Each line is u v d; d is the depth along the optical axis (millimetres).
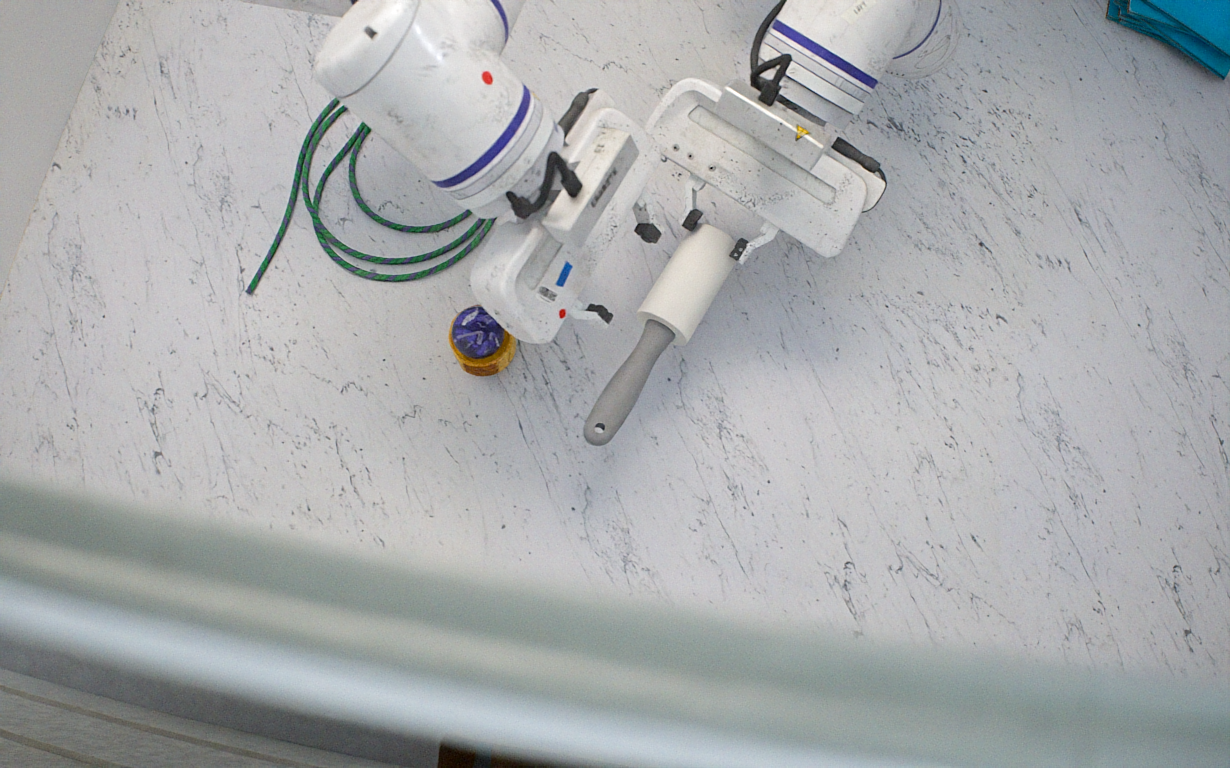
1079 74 1064
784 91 776
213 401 945
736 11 1075
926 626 896
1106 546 918
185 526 153
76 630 148
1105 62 1070
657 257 992
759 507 925
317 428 939
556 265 771
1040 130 1042
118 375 951
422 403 947
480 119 674
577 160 768
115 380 949
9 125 928
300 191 1007
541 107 718
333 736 1676
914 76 917
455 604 150
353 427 940
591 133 773
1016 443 945
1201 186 1029
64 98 1015
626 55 1056
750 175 831
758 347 967
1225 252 1007
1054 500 930
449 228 997
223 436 936
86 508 153
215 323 967
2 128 918
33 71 947
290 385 950
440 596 150
